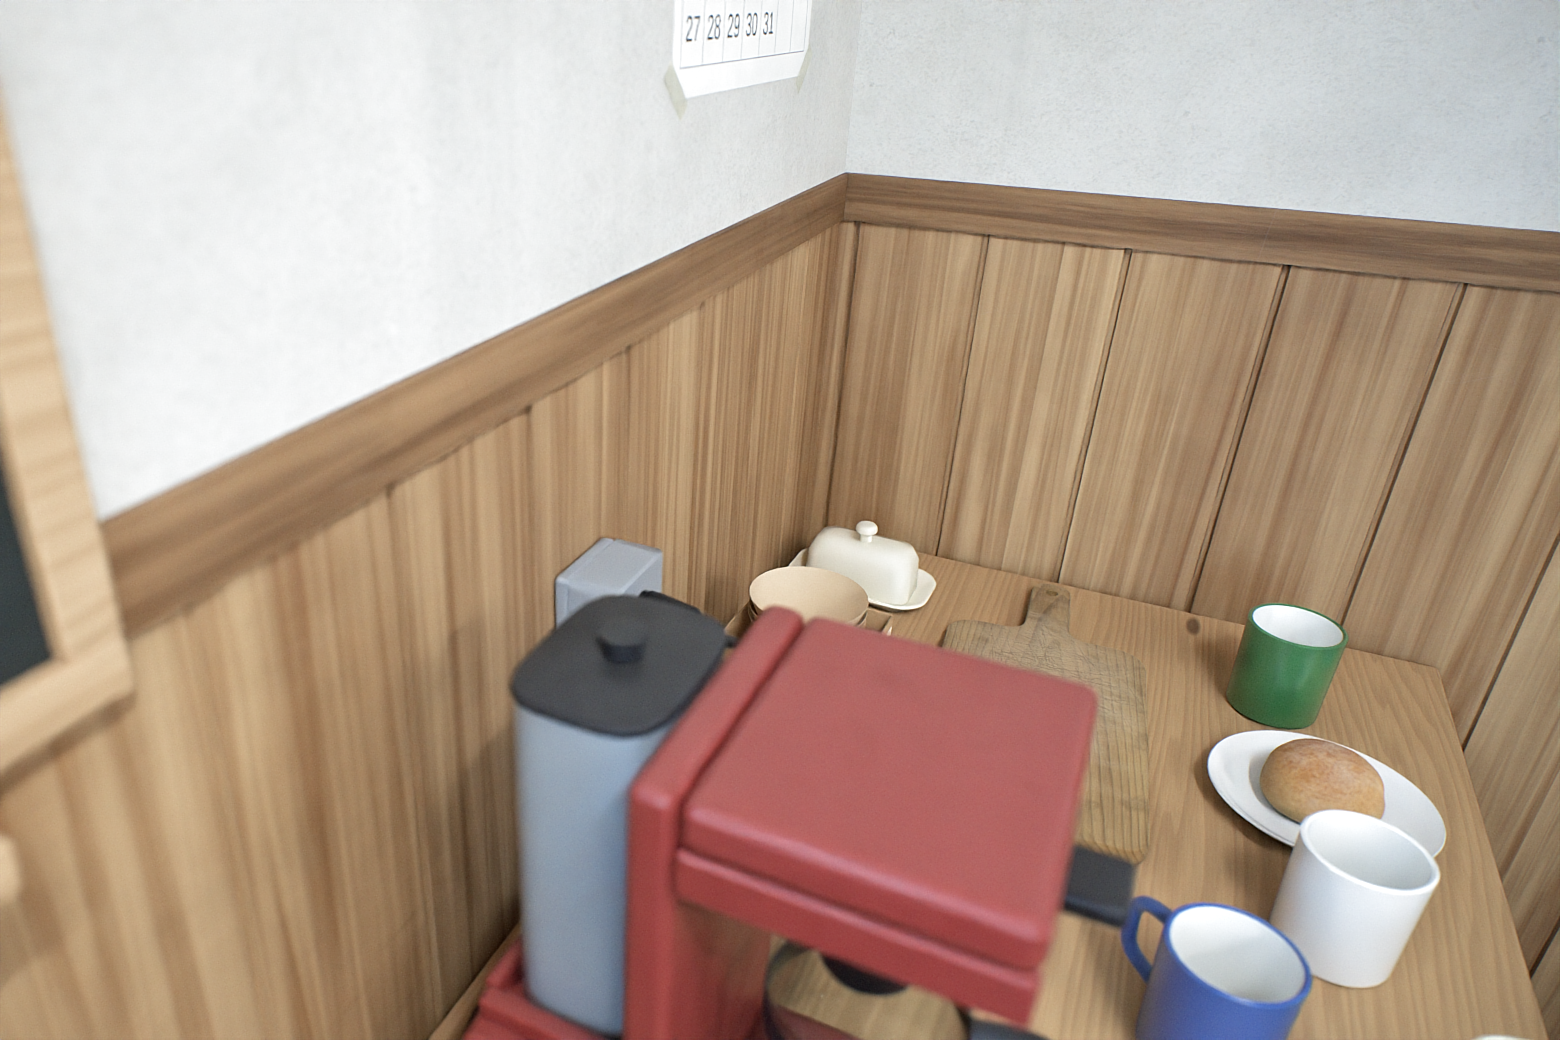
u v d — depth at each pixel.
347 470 0.529
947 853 0.405
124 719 0.444
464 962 0.774
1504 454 1.025
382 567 0.582
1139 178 1.071
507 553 0.702
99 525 0.407
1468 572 1.077
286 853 0.560
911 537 1.335
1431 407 1.036
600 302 0.730
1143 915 0.804
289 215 0.466
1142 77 1.037
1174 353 1.119
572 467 0.759
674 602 0.774
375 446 0.545
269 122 0.445
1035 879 0.394
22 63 0.347
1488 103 0.931
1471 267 0.976
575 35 0.640
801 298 1.155
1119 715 0.994
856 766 0.450
